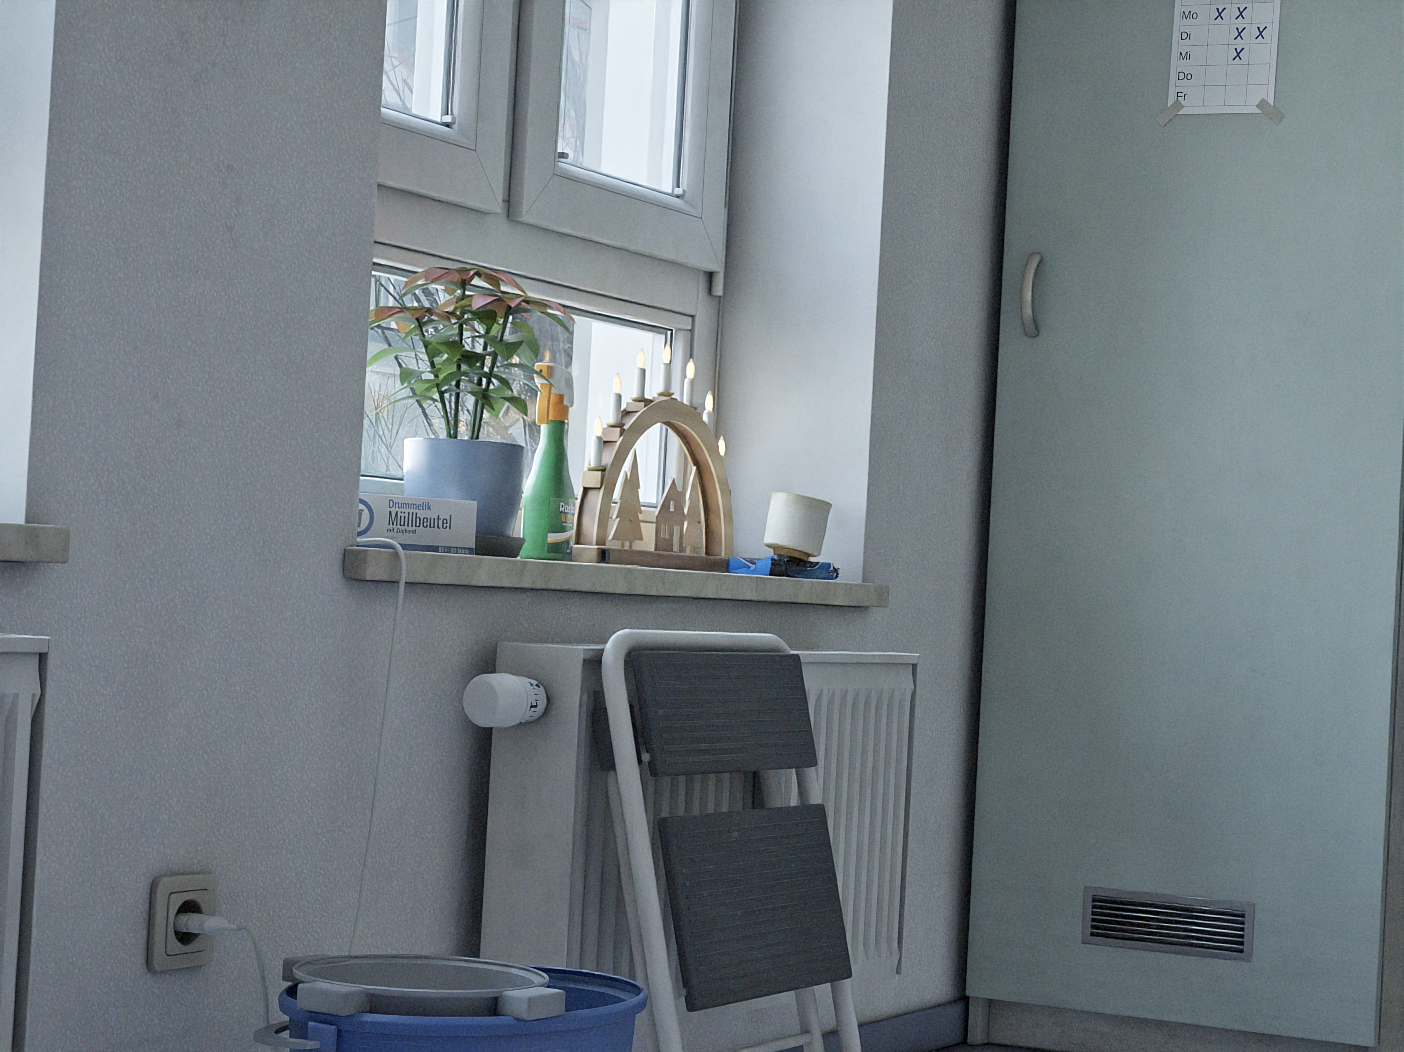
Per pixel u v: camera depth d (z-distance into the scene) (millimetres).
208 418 2427
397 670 2689
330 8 2558
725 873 2787
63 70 2251
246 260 2465
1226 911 3694
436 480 2895
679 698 2776
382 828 2677
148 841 2377
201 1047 2449
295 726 2551
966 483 3865
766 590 3289
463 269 2934
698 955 2704
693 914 2714
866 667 3314
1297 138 3695
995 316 3933
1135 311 3794
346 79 2583
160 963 2382
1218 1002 3692
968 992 3867
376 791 2591
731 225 3704
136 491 2347
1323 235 3672
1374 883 3599
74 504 2281
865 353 3599
